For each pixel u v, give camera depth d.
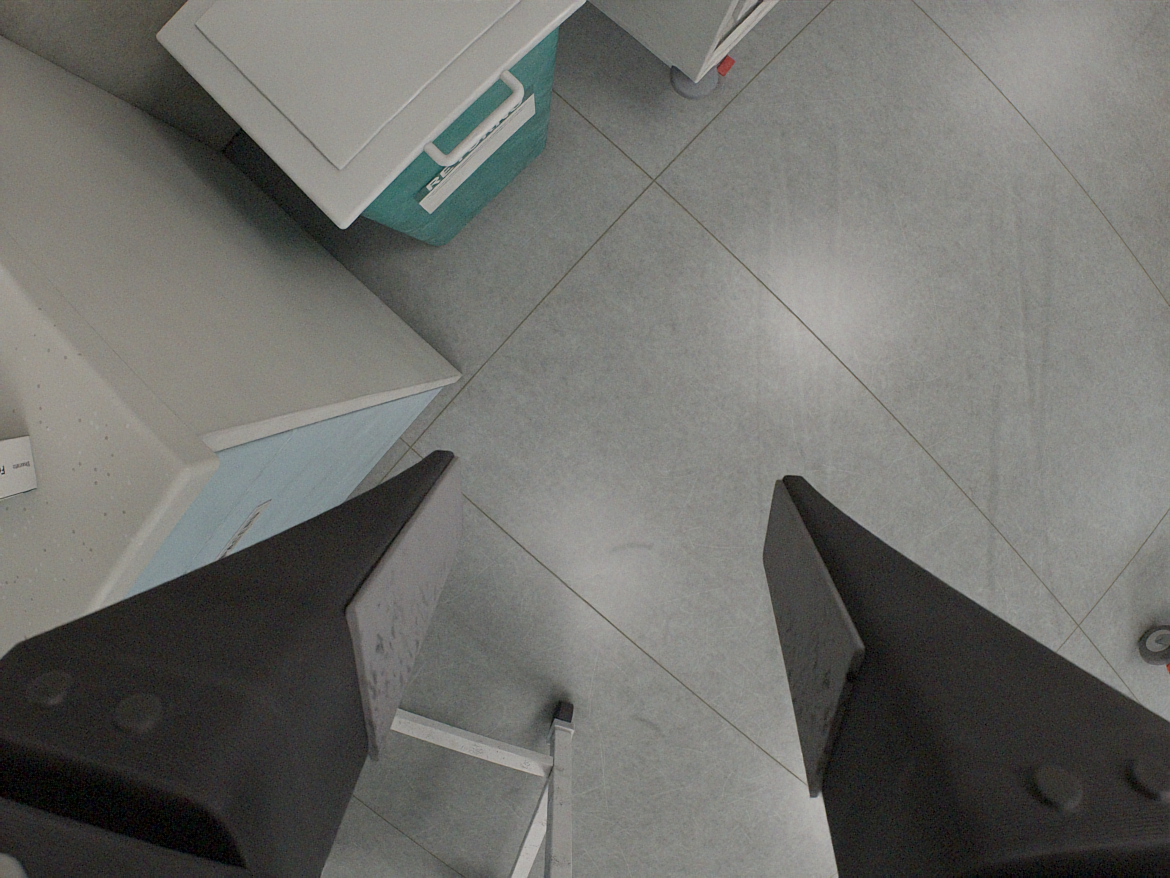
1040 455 1.218
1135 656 1.276
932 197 1.159
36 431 0.278
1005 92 1.139
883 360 1.190
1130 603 1.261
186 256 0.522
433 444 1.186
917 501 1.220
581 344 1.174
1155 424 1.219
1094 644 1.268
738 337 1.179
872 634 0.071
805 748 0.083
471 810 1.267
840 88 1.134
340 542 0.083
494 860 1.281
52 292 0.294
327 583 0.074
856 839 0.064
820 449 1.204
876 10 1.118
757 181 1.150
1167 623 1.271
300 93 0.622
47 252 0.327
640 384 1.184
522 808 1.269
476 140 0.642
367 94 0.625
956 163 1.153
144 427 0.281
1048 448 1.217
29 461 0.275
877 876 0.057
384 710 0.082
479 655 1.230
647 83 1.127
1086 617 1.260
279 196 1.131
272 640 0.064
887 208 1.160
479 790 1.262
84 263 0.357
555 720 1.170
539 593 1.220
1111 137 1.151
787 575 0.101
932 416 1.203
